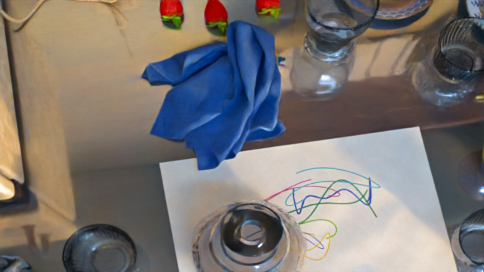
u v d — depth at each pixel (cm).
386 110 116.2
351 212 112.2
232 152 114.0
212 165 113.0
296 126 115.5
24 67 117.6
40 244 110.8
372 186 113.2
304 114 116.0
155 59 118.1
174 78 115.9
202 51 115.3
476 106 116.5
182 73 115.5
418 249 110.9
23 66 117.7
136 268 110.0
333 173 113.6
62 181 113.2
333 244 111.0
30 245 110.8
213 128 114.2
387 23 119.8
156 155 114.2
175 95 115.7
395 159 114.2
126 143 114.7
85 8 120.2
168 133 114.3
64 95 116.5
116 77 117.3
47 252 110.5
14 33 119.0
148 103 116.3
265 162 114.0
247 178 113.4
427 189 113.1
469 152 114.6
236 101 114.9
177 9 117.1
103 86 116.9
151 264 110.2
